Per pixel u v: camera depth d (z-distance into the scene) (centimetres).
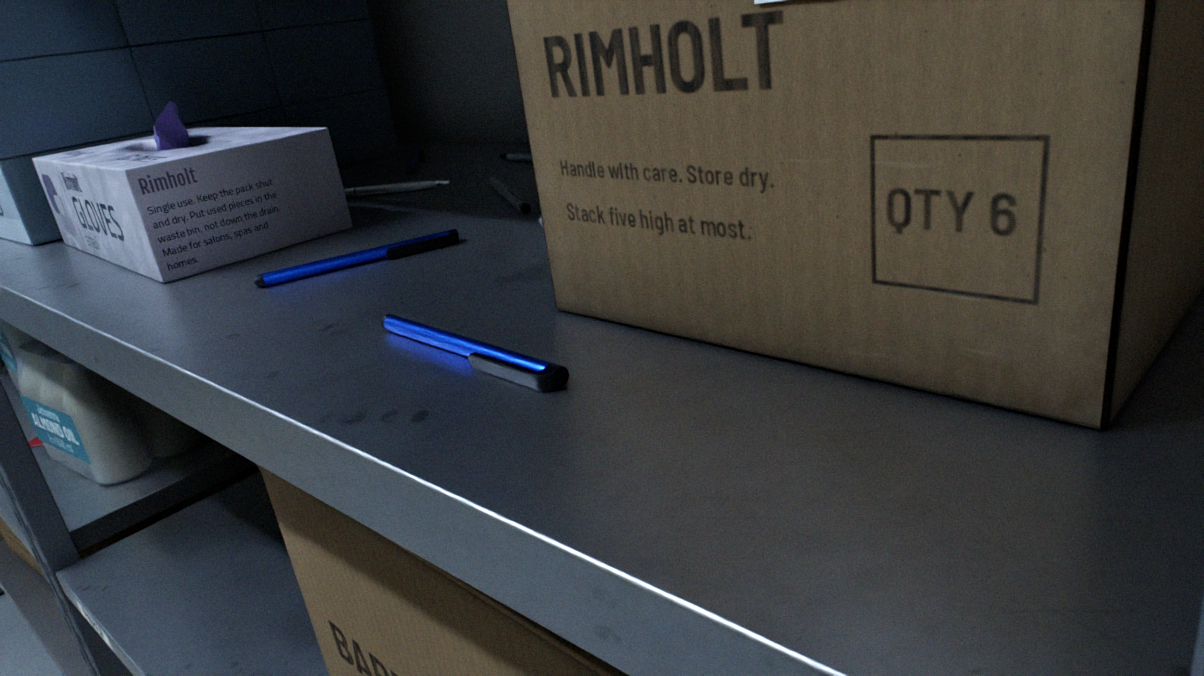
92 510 101.3
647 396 25.0
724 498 19.4
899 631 14.8
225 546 89.9
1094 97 17.4
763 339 26.1
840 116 21.5
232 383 30.5
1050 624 14.5
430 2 83.4
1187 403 20.7
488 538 20.6
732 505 19.1
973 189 19.9
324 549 48.8
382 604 45.4
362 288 40.0
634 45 25.4
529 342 30.4
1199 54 19.6
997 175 19.4
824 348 24.6
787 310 25.0
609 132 27.5
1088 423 20.0
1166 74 17.7
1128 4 16.5
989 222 19.9
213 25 69.6
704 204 25.7
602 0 25.7
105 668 95.1
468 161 73.7
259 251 49.4
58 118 62.0
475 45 81.3
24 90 60.2
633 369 27.0
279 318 37.2
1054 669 13.6
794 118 22.5
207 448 113.4
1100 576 15.4
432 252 44.8
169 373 33.8
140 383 37.4
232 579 84.0
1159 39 16.9
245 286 43.3
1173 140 19.3
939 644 14.4
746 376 25.4
